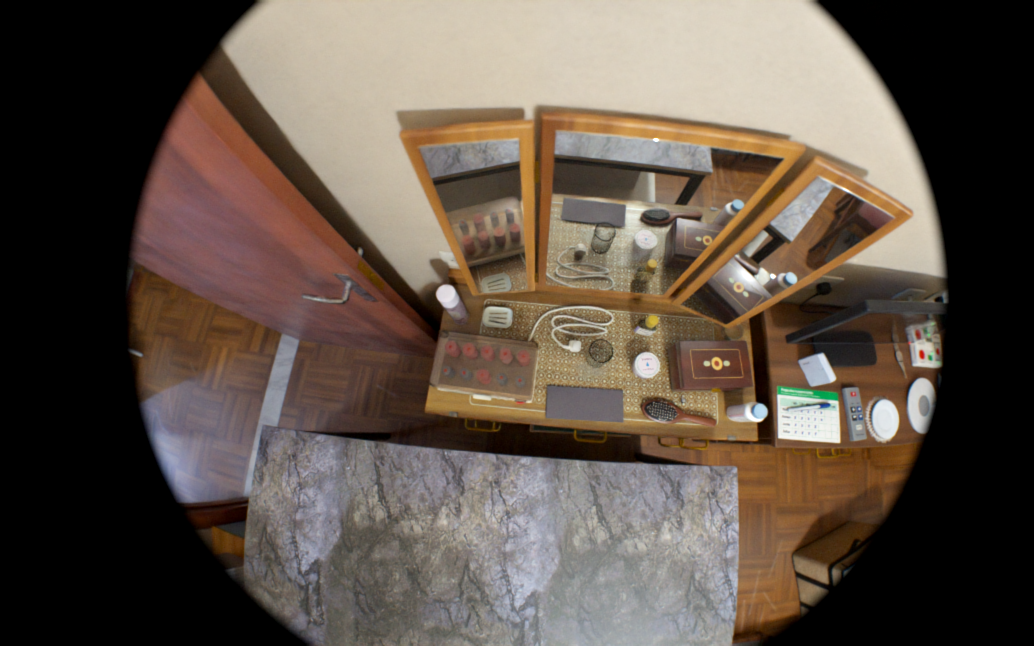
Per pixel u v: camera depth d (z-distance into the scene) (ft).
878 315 2.325
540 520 2.683
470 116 1.776
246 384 5.704
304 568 2.513
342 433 4.032
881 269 2.700
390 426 5.518
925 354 3.191
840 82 1.297
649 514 2.692
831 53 1.184
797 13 1.075
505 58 1.453
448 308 3.095
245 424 5.475
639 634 2.383
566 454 5.393
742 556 4.849
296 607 2.390
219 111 1.218
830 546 4.436
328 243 2.141
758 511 5.067
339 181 2.376
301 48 1.415
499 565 2.569
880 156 1.616
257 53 1.415
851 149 1.629
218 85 1.567
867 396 3.173
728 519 2.665
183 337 5.972
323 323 4.322
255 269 2.704
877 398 3.155
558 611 2.454
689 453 5.386
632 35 1.300
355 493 2.731
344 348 5.939
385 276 4.002
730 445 5.416
